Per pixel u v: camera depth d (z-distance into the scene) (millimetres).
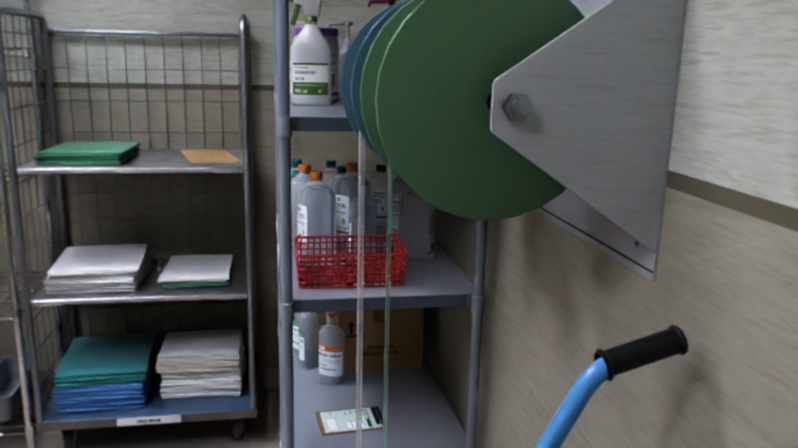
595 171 891
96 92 2723
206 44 2750
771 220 722
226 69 2785
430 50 895
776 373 719
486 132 934
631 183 903
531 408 1408
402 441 1755
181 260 2720
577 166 885
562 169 882
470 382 1664
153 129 2792
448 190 944
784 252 704
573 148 878
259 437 2737
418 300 1612
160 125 2793
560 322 1257
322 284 1648
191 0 2703
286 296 1531
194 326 3013
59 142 2744
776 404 720
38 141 2521
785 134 700
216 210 2911
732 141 780
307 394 1983
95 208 2826
